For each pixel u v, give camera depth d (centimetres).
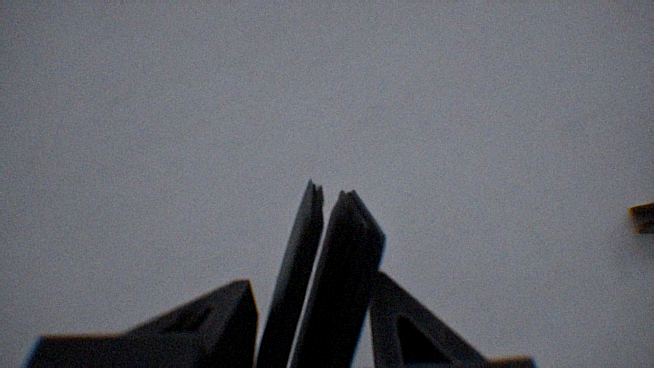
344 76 33.0
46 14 33.1
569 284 29.9
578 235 30.8
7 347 26.8
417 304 11.1
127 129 31.0
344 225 13.7
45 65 32.0
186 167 30.5
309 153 31.3
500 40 34.6
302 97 32.4
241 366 10.5
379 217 30.4
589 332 29.1
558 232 30.8
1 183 29.5
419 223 30.4
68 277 28.2
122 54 32.5
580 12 35.9
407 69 33.4
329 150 31.4
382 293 11.5
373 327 11.6
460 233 30.4
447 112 32.7
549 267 30.1
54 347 7.5
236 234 29.5
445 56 33.9
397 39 34.1
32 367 7.2
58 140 30.5
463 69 33.7
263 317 28.3
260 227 29.8
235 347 10.1
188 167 30.6
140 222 29.4
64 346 7.5
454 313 29.0
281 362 11.5
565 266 30.2
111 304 27.9
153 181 30.2
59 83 31.7
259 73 32.7
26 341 26.9
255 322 12.6
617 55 35.0
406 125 32.2
